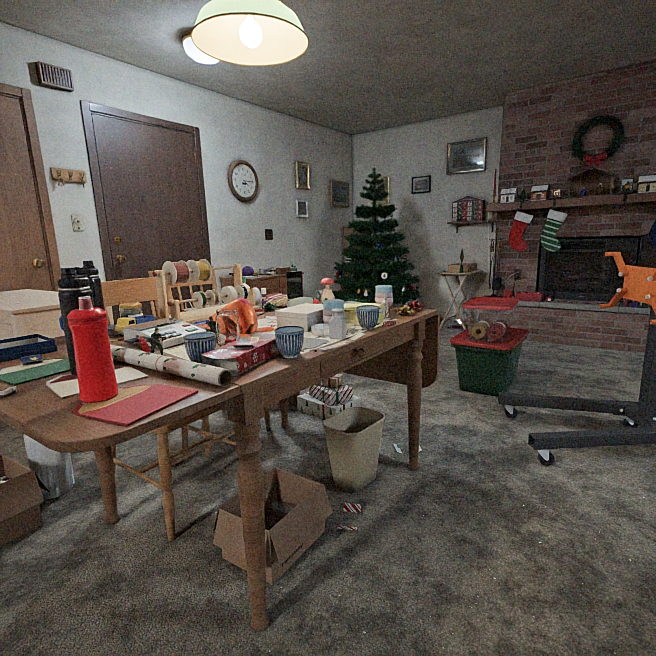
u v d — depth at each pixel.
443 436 2.347
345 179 5.879
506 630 1.212
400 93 4.239
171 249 3.846
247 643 1.190
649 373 2.149
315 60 3.398
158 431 1.515
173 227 3.841
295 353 1.186
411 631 1.213
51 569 1.485
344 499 1.811
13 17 2.707
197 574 1.436
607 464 2.041
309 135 5.193
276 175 4.810
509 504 1.756
